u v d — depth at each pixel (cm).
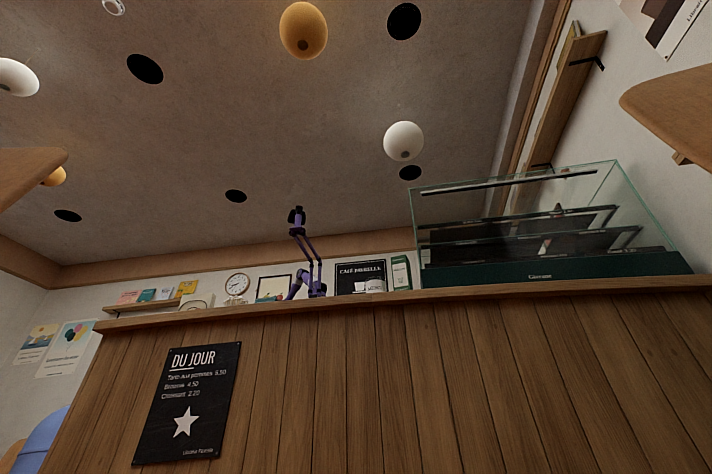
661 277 128.8
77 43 267.3
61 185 384.0
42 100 304.8
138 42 264.0
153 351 153.0
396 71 277.3
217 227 443.7
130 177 372.9
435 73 279.3
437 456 114.6
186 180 375.4
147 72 280.9
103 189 388.1
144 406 141.2
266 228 445.7
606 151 188.5
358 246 439.7
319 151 341.5
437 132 324.4
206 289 447.3
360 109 303.8
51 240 464.7
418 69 276.4
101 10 249.6
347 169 361.2
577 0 206.9
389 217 427.5
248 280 437.3
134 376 148.7
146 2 244.1
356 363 133.6
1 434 399.0
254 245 472.0
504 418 116.9
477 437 115.4
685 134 48.5
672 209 152.9
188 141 333.4
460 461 113.1
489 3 243.4
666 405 113.5
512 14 249.2
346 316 144.6
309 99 296.1
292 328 146.2
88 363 422.8
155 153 346.0
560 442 112.0
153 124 319.1
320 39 218.5
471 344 130.1
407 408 122.7
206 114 309.3
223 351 145.9
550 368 122.3
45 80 290.9
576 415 114.8
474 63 274.1
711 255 139.8
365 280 409.9
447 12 246.2
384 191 388.9
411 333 135.9
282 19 216.1
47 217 427.3
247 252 467.7
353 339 138.8
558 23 222.8
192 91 292.4
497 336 130.1
